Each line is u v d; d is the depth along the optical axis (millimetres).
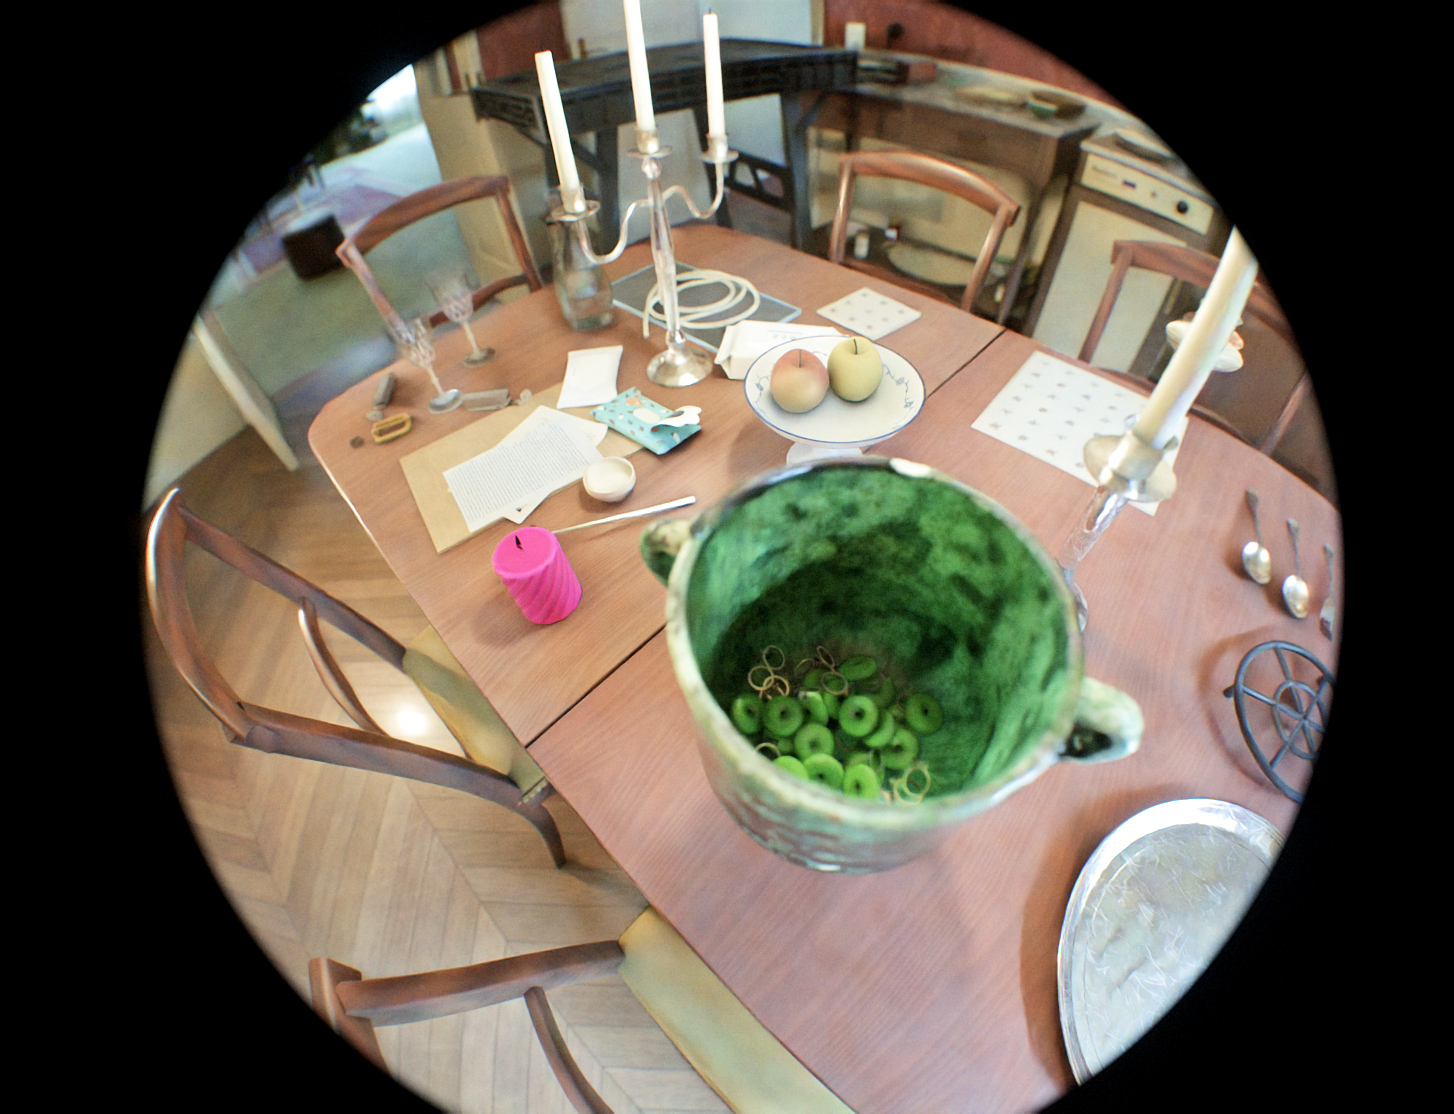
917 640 398
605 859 1122
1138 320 1659
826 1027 372
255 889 1057
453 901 1071
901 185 2374
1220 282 203
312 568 1650
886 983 388
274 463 2005
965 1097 333
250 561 647
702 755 303
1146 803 452
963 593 331
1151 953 375
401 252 3303
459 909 1061
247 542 1742
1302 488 682
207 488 1954
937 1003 376
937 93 1694
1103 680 528
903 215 2465
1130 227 1493
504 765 799
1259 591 580
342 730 483
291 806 1189
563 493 723
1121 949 381
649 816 473
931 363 870
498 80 1548
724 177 2128
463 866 1115
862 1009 378
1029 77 1681
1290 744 444
